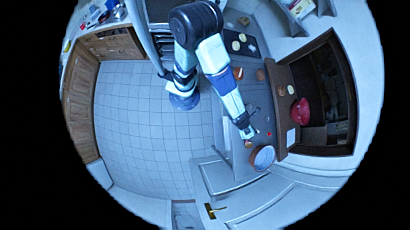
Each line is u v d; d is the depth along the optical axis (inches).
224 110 30.28
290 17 18.08
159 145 38.35
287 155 24.00
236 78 28.50
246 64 34.00
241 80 30.82
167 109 47.81
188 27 5.51
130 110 37.95
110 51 28.88
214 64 8.15
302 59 88.47
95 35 14.26
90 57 19.83
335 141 95.60
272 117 30.68
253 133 17.37
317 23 17.45
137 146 31.96
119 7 17.18
